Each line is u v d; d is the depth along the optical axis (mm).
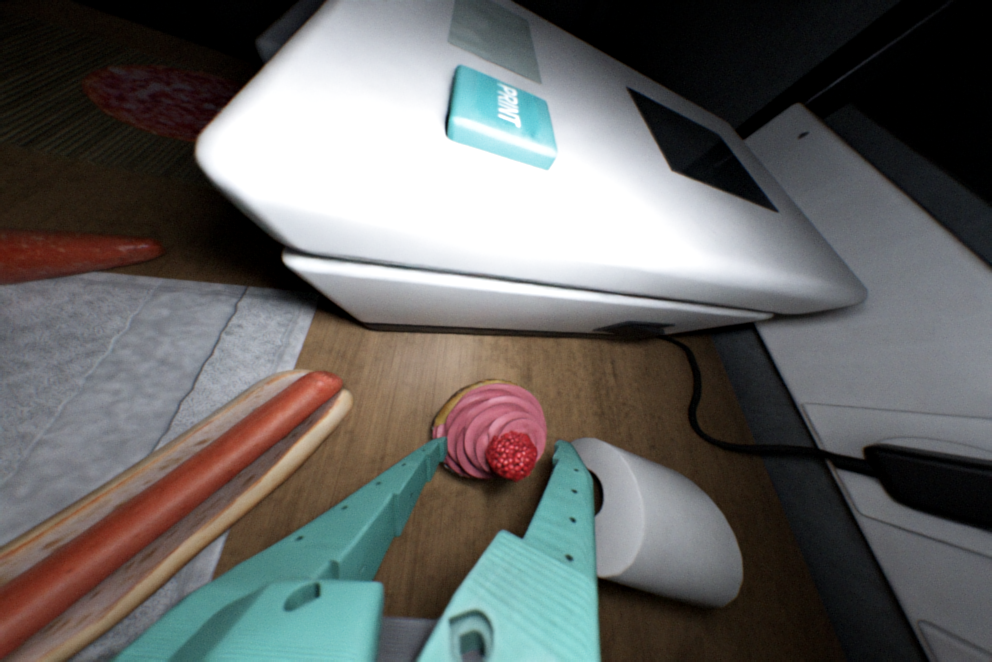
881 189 144
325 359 131
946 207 157
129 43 173
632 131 79
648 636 127
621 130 75
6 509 80
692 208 68
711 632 138
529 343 180
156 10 619
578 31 633
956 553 110
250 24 642
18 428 87
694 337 253
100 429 94
